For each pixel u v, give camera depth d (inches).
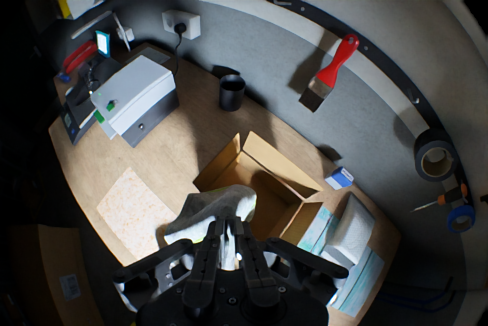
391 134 12.30
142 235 15.94
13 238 16.31
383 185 17.47
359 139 15.91
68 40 30.69
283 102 19.83
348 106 14.04
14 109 22.72
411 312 20.31
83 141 17.85
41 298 14.32
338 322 14.92
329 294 2.53
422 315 15.64
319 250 17.84
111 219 15.78
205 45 19.14
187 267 3.93
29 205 33.35
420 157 8.79
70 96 17.10
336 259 17.50
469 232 6.74
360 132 15.17
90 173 16.85
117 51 32.20
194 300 1.99
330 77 11.27
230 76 19.09
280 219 17.92
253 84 20.53
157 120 18.99
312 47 11.69
